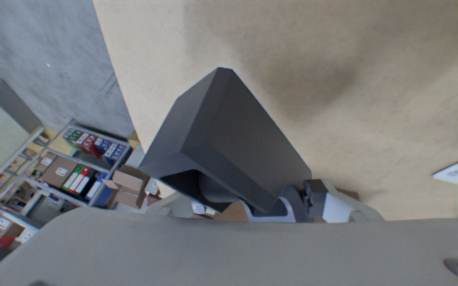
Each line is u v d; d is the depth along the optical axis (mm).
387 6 92
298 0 105
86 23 1085
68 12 1044
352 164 211
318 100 158
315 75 141
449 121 131
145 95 211
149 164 71
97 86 1561
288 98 165
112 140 2072
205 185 90
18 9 1096
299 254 50
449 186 192
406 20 94
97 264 52
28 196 4734
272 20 119
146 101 219
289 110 175
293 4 108
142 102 223
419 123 142
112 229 67
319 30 115
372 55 116
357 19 103
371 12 97
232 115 74
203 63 160
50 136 2958
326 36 117
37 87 1837
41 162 1790
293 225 62
